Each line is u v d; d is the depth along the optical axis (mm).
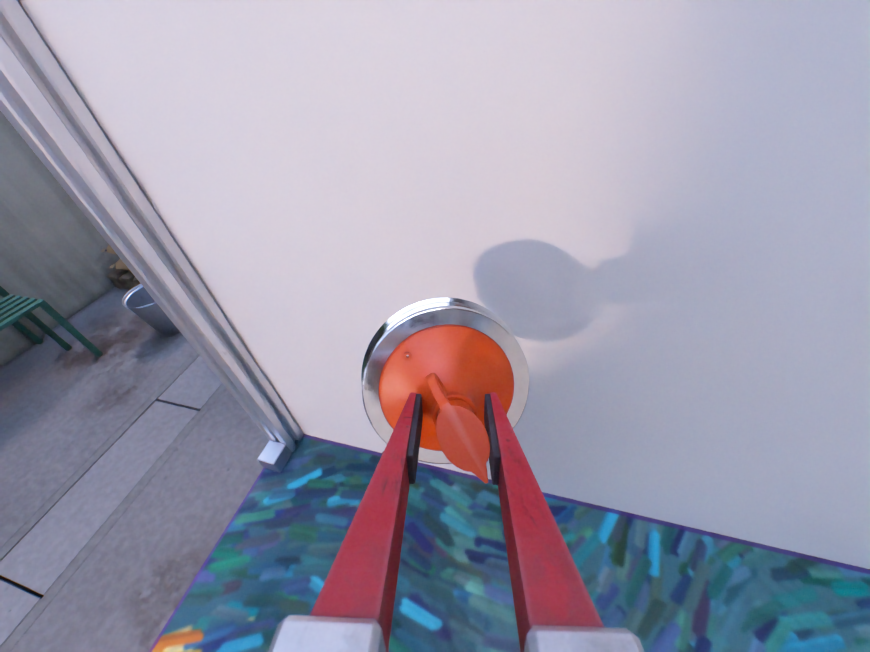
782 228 158
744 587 343
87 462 1368
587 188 169
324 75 165
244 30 161
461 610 346
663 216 168
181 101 194
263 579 376
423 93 159
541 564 73
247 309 320
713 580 349
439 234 209
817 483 275
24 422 1530
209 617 354
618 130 149
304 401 425
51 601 1035
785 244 162
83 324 2021
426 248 219
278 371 389
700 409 253
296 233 239
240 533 411
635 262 188
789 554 360
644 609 337
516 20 133
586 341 237
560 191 173
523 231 193
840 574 345
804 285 172
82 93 207
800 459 261
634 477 342
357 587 70
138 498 1249
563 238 190
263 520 420
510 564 85
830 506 291
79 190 228
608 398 271
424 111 164
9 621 1004
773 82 126
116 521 1196
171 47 175
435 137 171
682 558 364
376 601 67
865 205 143
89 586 1058
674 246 177
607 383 260
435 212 200
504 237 199
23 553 1139
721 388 233
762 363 211
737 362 215
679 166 152
